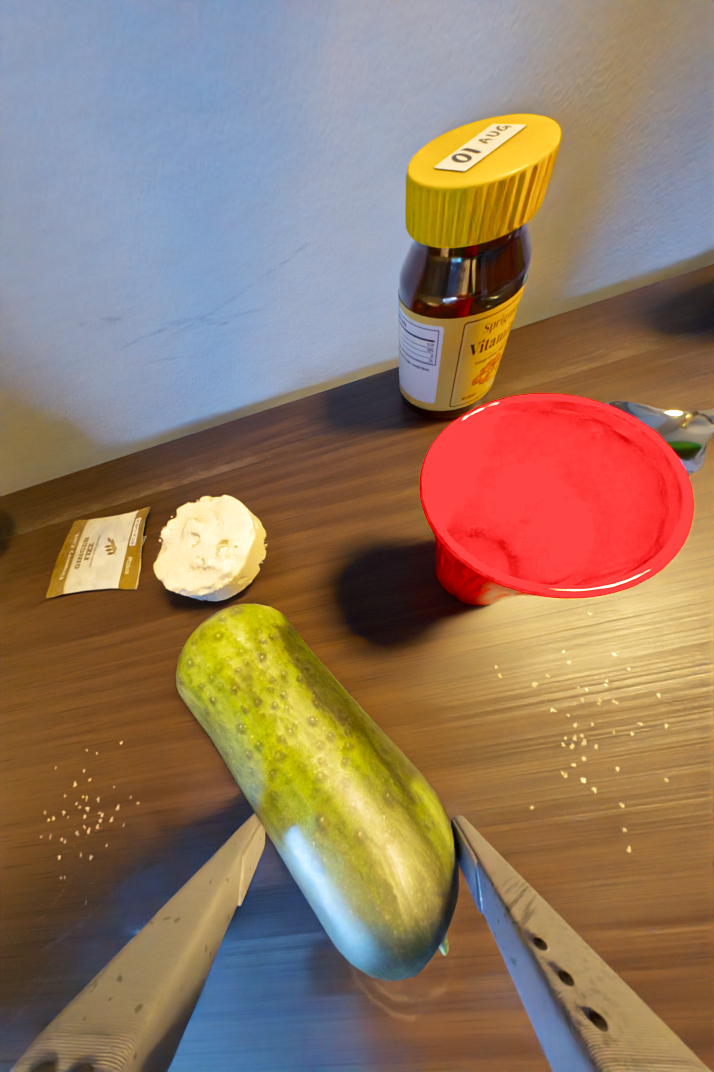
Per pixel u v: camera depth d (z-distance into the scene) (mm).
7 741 171
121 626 186
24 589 216
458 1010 99
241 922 119
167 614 182
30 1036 119
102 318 183
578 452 97
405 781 98
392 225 170
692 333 182
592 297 229
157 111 124
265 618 127
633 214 186
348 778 91
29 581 218
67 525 233
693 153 166
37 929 132
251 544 152
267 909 119
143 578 197
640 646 127
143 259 163
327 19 113
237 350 215
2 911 138
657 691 120
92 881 135
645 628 129
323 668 126
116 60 112
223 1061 105
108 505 232
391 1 112
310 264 179
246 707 101
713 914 95
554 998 52
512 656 135
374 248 177
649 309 196
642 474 81
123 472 244
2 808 157
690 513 68
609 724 119
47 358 197
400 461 190
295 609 166
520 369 199
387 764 100
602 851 106
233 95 124
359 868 80
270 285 184
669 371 175
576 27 124
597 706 122
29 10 102
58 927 131
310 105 129
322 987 107
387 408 210
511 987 98
